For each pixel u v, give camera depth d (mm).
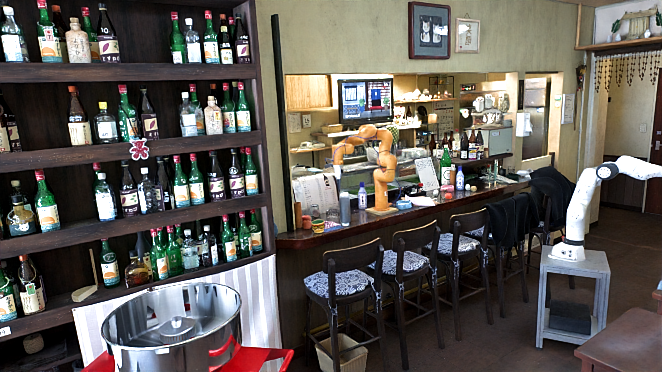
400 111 5177
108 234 1974
